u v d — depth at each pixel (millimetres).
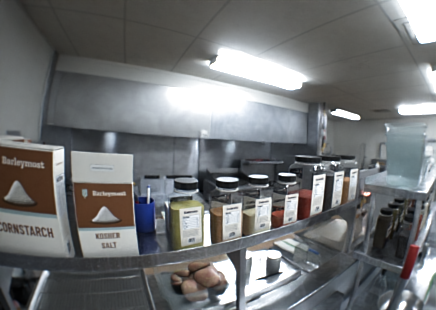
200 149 3785
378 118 5353
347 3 957
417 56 1405
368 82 2327
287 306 548
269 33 1410
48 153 238
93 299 359
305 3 1016
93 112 1755
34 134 1117
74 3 775
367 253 730
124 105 1997
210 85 2726
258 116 3245
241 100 3045
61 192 270
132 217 349
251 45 1630
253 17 1202
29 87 950
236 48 1698
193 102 2565
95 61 1734
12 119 743
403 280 426
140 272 599
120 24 1155
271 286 643
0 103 579
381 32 1186
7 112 671
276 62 1992
